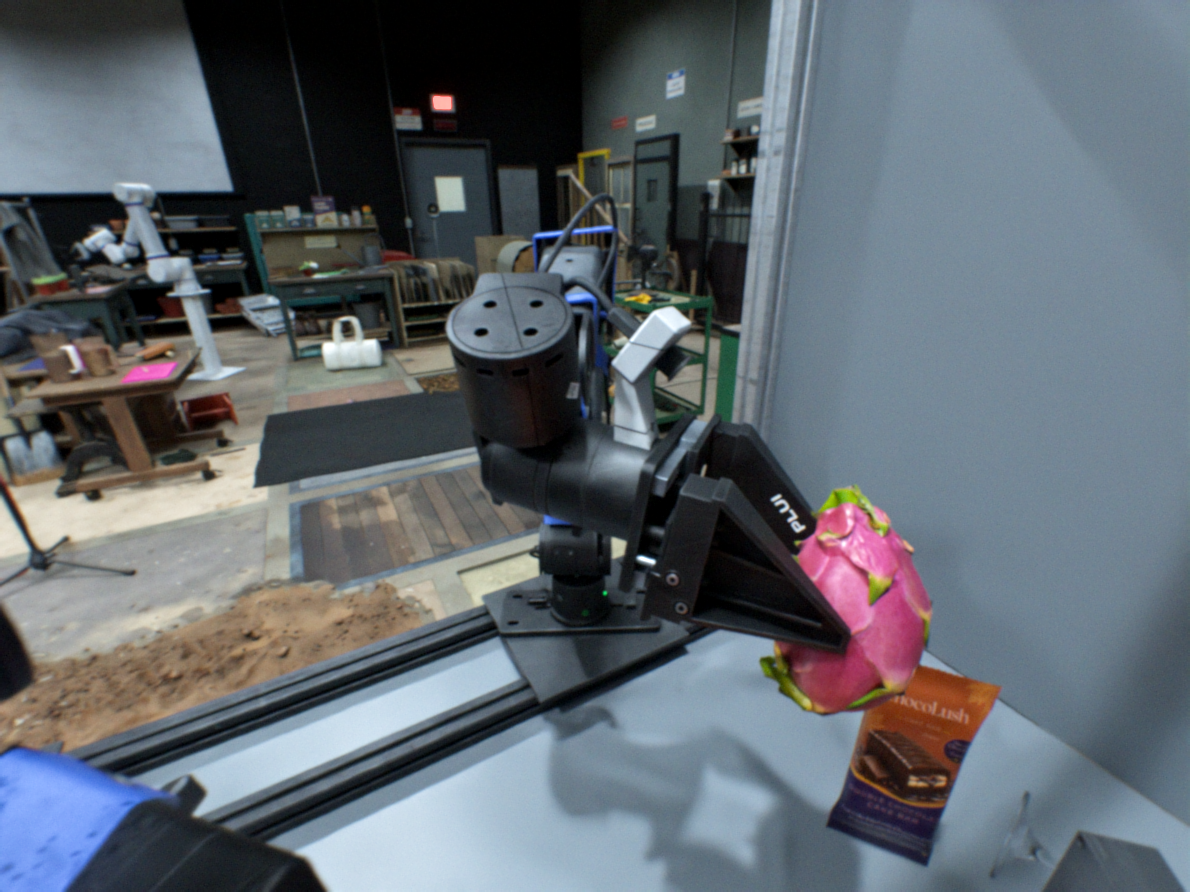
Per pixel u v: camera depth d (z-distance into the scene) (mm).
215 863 90
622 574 268
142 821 102
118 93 6012
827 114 605
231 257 6809
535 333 247
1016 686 560
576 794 494
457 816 478
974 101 481
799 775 507
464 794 496
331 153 7142
